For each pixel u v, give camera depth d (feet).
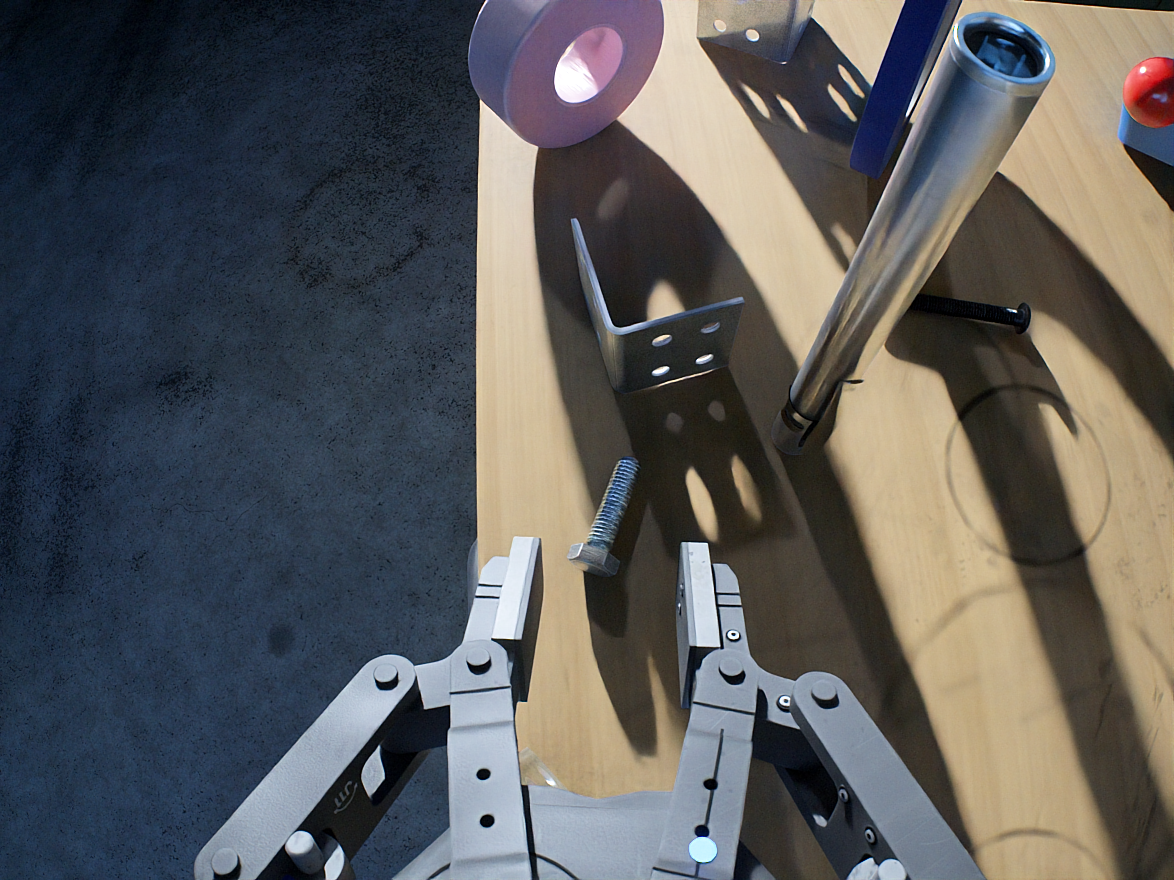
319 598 3.325
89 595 3.415
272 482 3.554
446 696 0.446
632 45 0.747
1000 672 0.595
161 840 2.945
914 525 0.651
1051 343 0.702
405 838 2.911
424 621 3.251
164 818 2.984
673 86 0.863
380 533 3.415
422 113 4.353
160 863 2.904
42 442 3.774
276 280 3.994
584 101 0.778
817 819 0.409
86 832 2.966
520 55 0.662
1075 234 0.747
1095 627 0.598
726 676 0.437
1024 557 0.629
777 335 0.731
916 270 0.365
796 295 0.745
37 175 4.624
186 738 3.122
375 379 3.707
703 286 0.757
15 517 3.617
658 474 0.690
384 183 4.171
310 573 3.371
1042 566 0.624
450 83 4.430
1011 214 0.762
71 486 3.652
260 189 4.262
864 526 0.655
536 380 0.735
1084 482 0.648
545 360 0.742
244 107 4.566
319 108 4.471
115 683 3.238
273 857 0.326
